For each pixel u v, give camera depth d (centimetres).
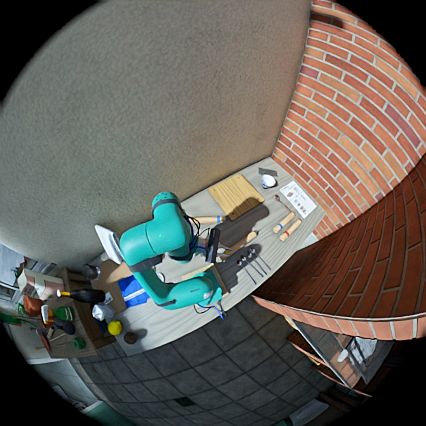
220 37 20.0
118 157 38.1
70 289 41.5
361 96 24.5
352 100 30.4
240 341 100.0
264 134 77.5
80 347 22.4
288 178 92.5
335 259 51.5
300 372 68.2
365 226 44.3
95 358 62.0
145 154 44.7
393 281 11.2
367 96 21.4
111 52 10.8
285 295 64.7
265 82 44.0
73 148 23.8
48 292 27.3
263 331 104.3
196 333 104.3
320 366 58.8
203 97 39.2
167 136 44.7
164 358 85.9
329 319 24.9
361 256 33.0
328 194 77.0
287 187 88.5
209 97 40.3
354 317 16.0
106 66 13.5
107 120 26.4
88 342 28.6
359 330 13.4
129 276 59.2
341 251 52.2
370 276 21.7
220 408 45.6
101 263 61.8
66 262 47.0
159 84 27.4
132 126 33.4
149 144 42.7
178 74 27.6
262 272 63.7
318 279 50.7
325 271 51.1
